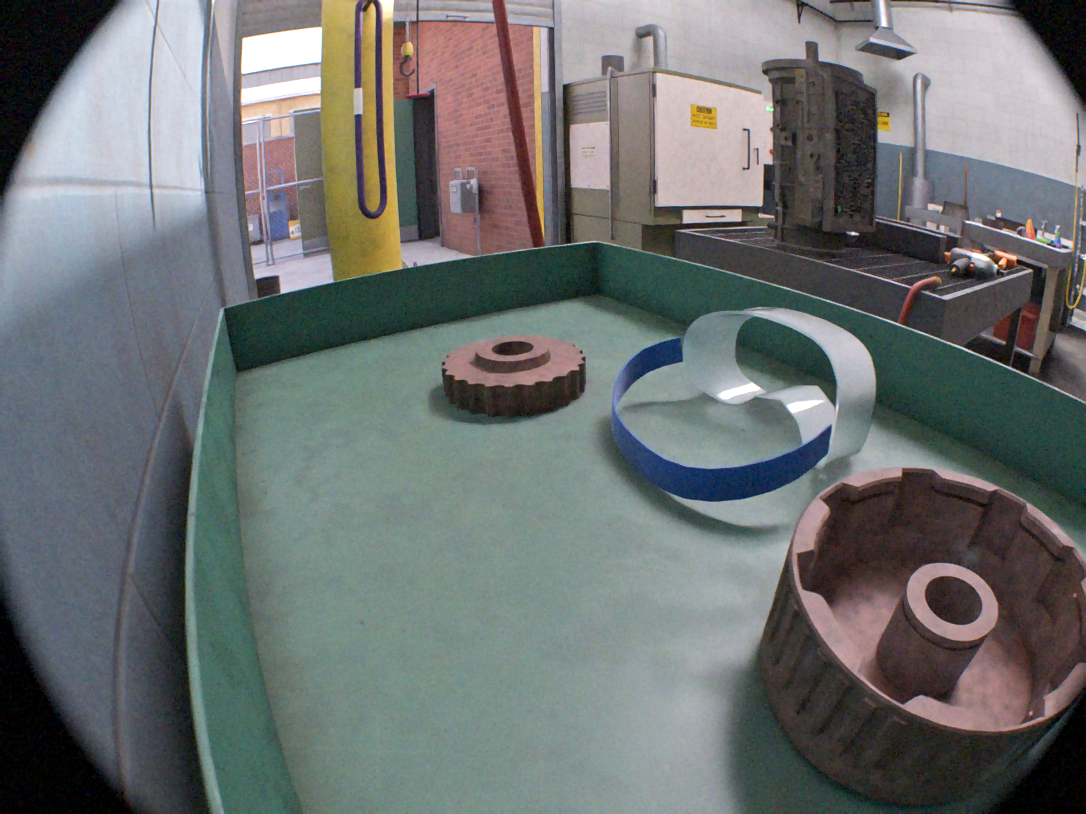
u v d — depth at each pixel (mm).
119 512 217
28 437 126
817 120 1063
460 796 137
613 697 177
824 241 1247
